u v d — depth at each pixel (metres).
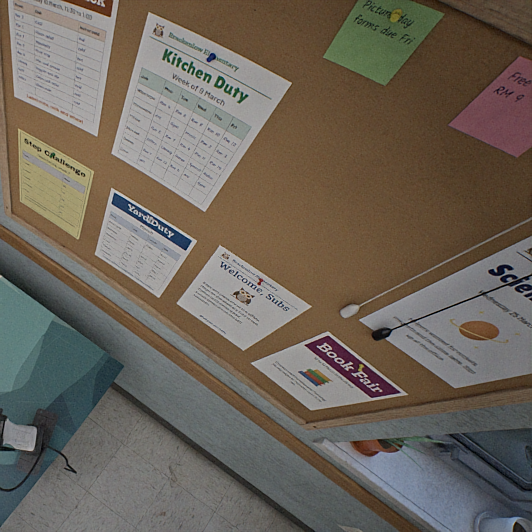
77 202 0.896
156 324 1.125
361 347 0.609
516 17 0.227
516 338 0.399
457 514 0.834
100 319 1.379
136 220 0.801
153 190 0.699
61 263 1.243
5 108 0.786
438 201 0.367
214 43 0.415
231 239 0.654
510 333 0.401
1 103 0.771
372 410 0.702
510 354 0.418
